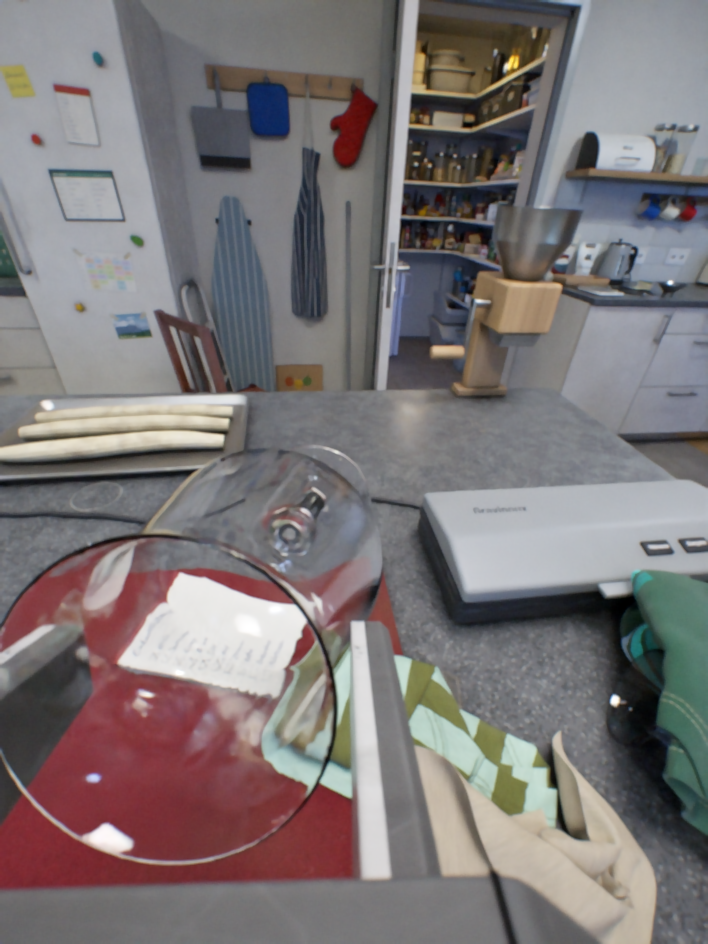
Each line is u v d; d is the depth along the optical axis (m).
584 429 0.785
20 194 1.485
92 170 1.472
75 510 0.525
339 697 0.325
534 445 0.723
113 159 1.465
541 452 0.703
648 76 2.045
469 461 0.668
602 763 0.308
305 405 0.824
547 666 0.372
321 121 1.974
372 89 1.932
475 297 0.800
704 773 0.246
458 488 0.602
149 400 0.783
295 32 1.791
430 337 4.429
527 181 2.267
